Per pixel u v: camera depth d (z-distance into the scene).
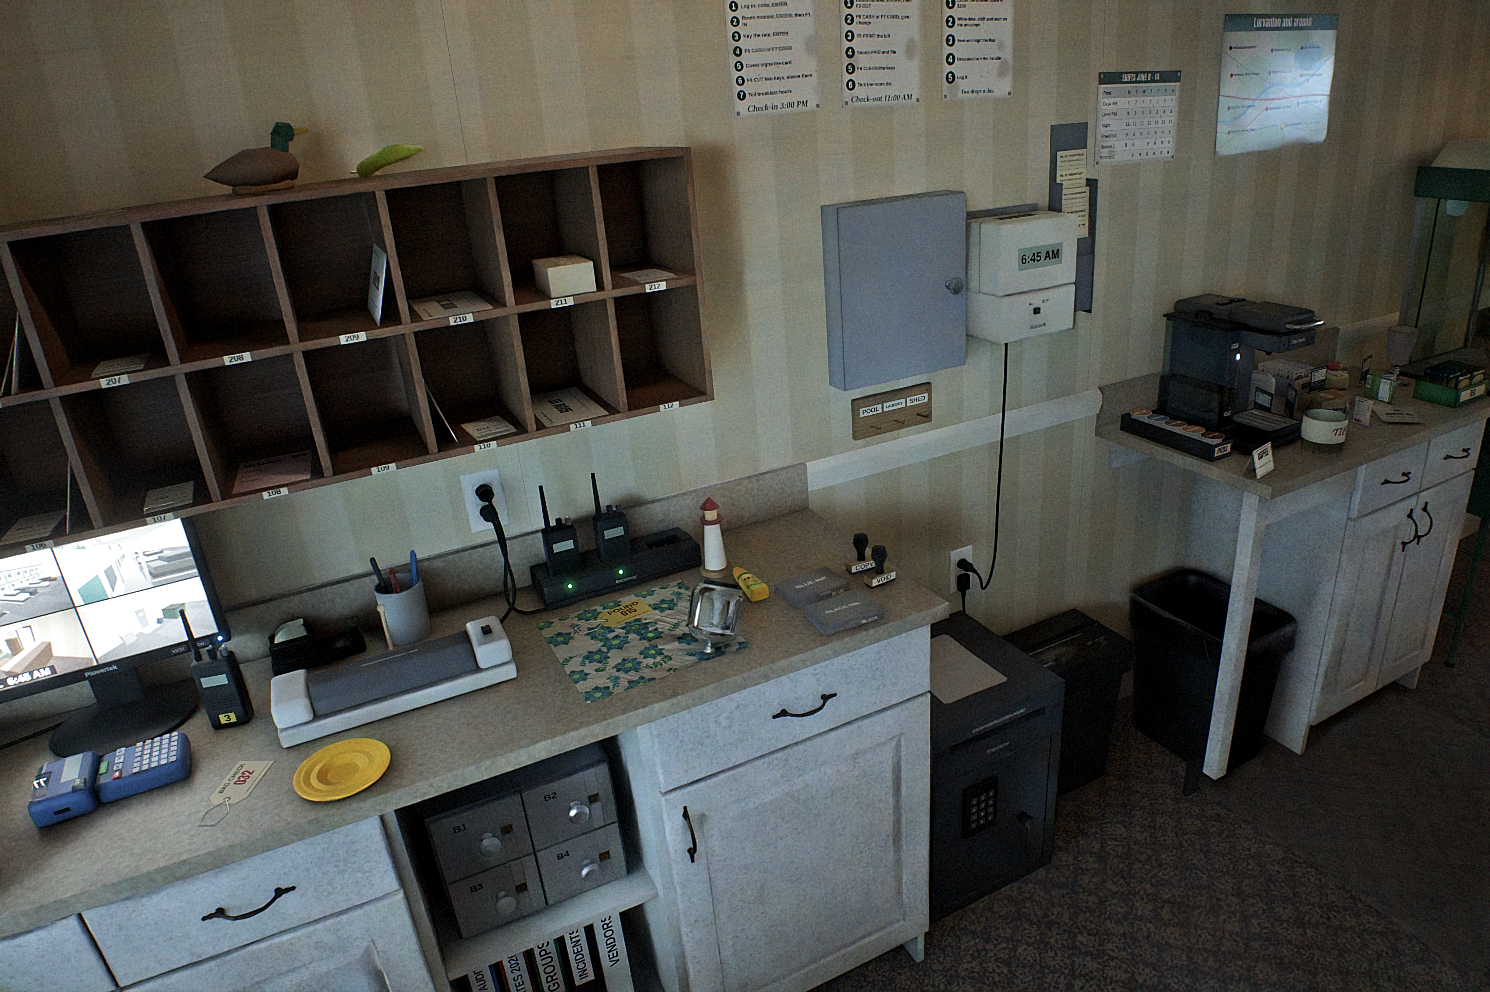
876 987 1.891
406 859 1.313
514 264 1.552
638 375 1.674
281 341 1.251
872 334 1.844
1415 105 2.502
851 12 1.678
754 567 1.735
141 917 1.142
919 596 1.590
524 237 1.545
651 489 1.808
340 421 1.505
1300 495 2.023
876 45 1.721
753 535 1.863
